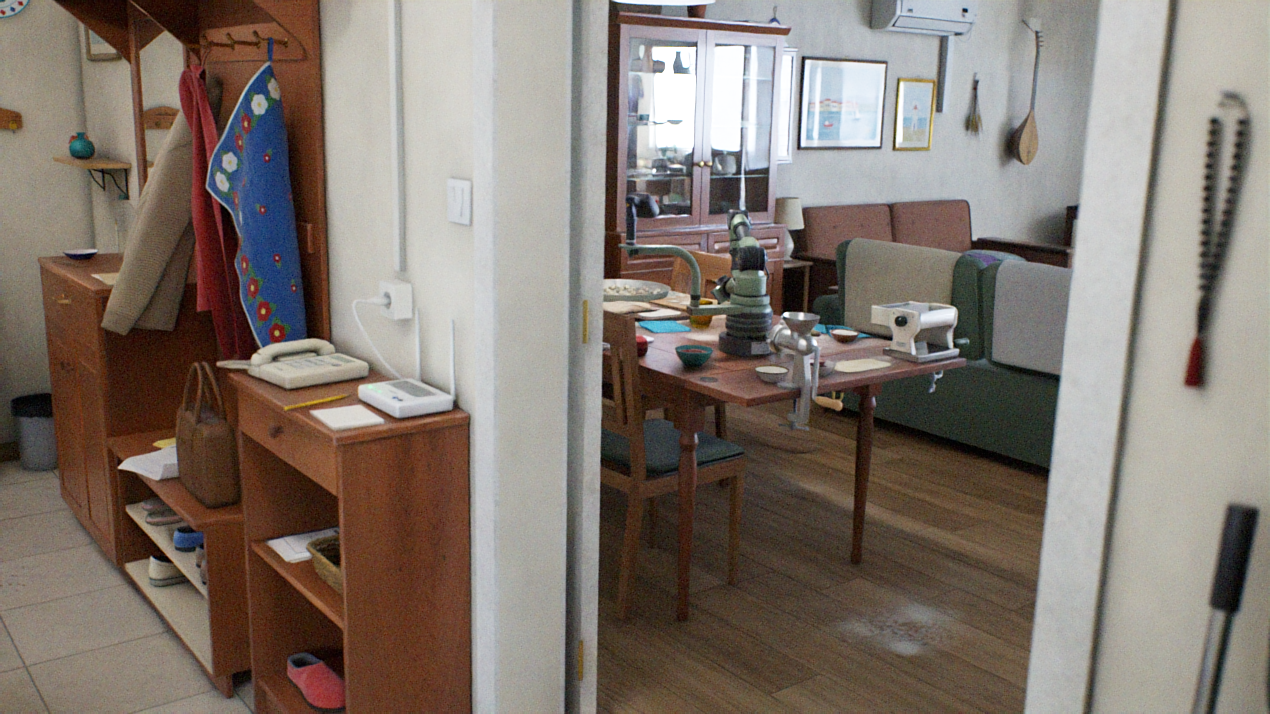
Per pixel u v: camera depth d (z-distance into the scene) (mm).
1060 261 7550
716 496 4453
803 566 3800
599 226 2316
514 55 2119
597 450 2421
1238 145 1071
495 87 2107
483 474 2299
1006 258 7508
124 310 3164
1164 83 1131
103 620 3289
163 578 3307
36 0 4420
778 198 6807
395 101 2405
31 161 4514
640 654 3169
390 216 2522
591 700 2547
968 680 3070
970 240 8027
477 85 2143
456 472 2343
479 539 2344
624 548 3356
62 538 3878
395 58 2386
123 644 3151
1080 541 1251
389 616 2311
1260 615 1117
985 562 3871
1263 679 1122
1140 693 1228
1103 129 1174
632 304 3976
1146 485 1195
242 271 2767
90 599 3421
